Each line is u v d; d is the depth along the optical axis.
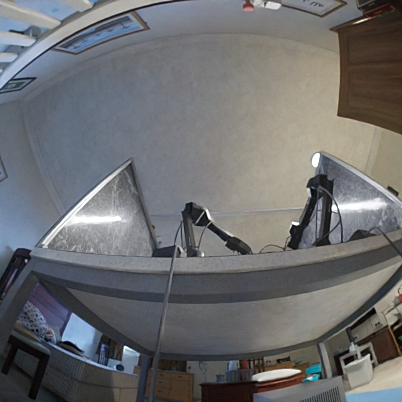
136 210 1.146
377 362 0.939
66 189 2.617
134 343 0.751
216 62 1.615
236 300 0.279
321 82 1.609
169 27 1.130
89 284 0.280
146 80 1.733
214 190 2.589
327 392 0.273
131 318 0.487
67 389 0.559
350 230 0.754
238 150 2.234
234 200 2.679
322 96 1.715
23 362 0.569
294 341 0.771
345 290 0.386
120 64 1.587
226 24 1.124
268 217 2.854
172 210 2.813
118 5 0.159
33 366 0.592
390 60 0.415
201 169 2.405
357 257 0.273
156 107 1.931
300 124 1.972
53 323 2.022
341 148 2.090
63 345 1.629
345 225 0.800
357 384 0.641
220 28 1.220
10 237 1.595
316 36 1.024
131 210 1.068
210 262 0.312
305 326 0.569
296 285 0.256
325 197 0.549
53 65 1.118
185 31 1.264
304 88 1.696
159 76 1.712
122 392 1.107
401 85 0.427
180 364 2.904
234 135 2.122
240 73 1.678
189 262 0.315
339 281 0.262
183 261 0.318
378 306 1.668
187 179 2.496
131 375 1.452
